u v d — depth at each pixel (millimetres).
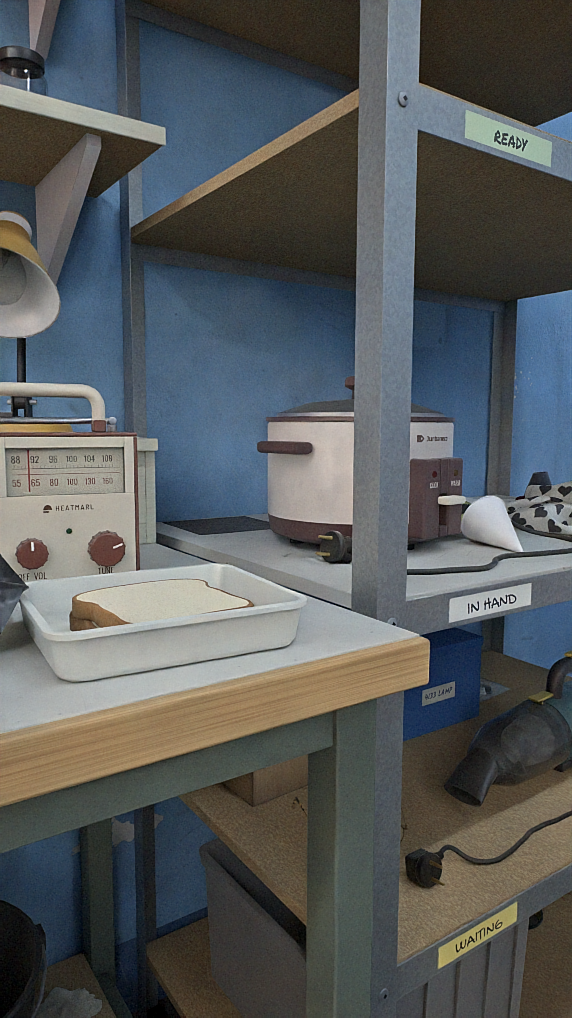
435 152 707
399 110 578
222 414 1191
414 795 996
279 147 707
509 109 1381
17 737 353
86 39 1006
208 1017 1046
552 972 1134
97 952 1097
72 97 1003
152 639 437
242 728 429
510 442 1567
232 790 1002
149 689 415
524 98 1335
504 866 836
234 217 930
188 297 1134
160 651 441
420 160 728
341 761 525
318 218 933
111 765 382
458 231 993
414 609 650
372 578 622
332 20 1080
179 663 452
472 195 838
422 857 796
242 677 440
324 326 1294
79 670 418
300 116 1220
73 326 1035
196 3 1038
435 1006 872
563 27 1097
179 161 1103
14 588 475
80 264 1032
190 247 1088
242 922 1012
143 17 1038
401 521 626
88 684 422
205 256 1133
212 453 1187
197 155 1119
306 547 900
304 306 1264
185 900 1245
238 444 1214
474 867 834
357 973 558
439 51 1168
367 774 542
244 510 1235
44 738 360
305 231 996
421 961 705
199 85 1109
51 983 1056
